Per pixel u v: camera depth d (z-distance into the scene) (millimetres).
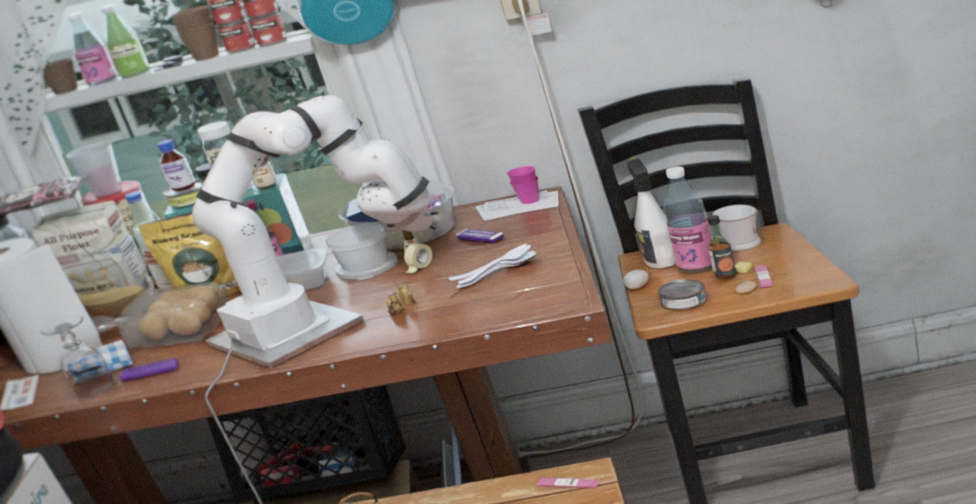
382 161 2111
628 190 2644
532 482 2113
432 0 2472
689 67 2597
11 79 2573
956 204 2827
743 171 2648
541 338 2051
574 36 2539
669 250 2545
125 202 2463
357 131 2105
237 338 2134
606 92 2612
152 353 2215
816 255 2486
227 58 2542
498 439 2490
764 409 3011
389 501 2137
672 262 2559
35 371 2222
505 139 2650
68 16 2482
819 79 2634
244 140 2083
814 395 3026
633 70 2590
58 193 2294
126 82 2547
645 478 2827
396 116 2585
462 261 2348
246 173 2144
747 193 2767
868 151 2736
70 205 2685
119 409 2055
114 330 2357
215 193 2118
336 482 2579
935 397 2906
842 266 2889
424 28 2502
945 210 2833
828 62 2615
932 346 3012
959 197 2818
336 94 2609
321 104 2057
